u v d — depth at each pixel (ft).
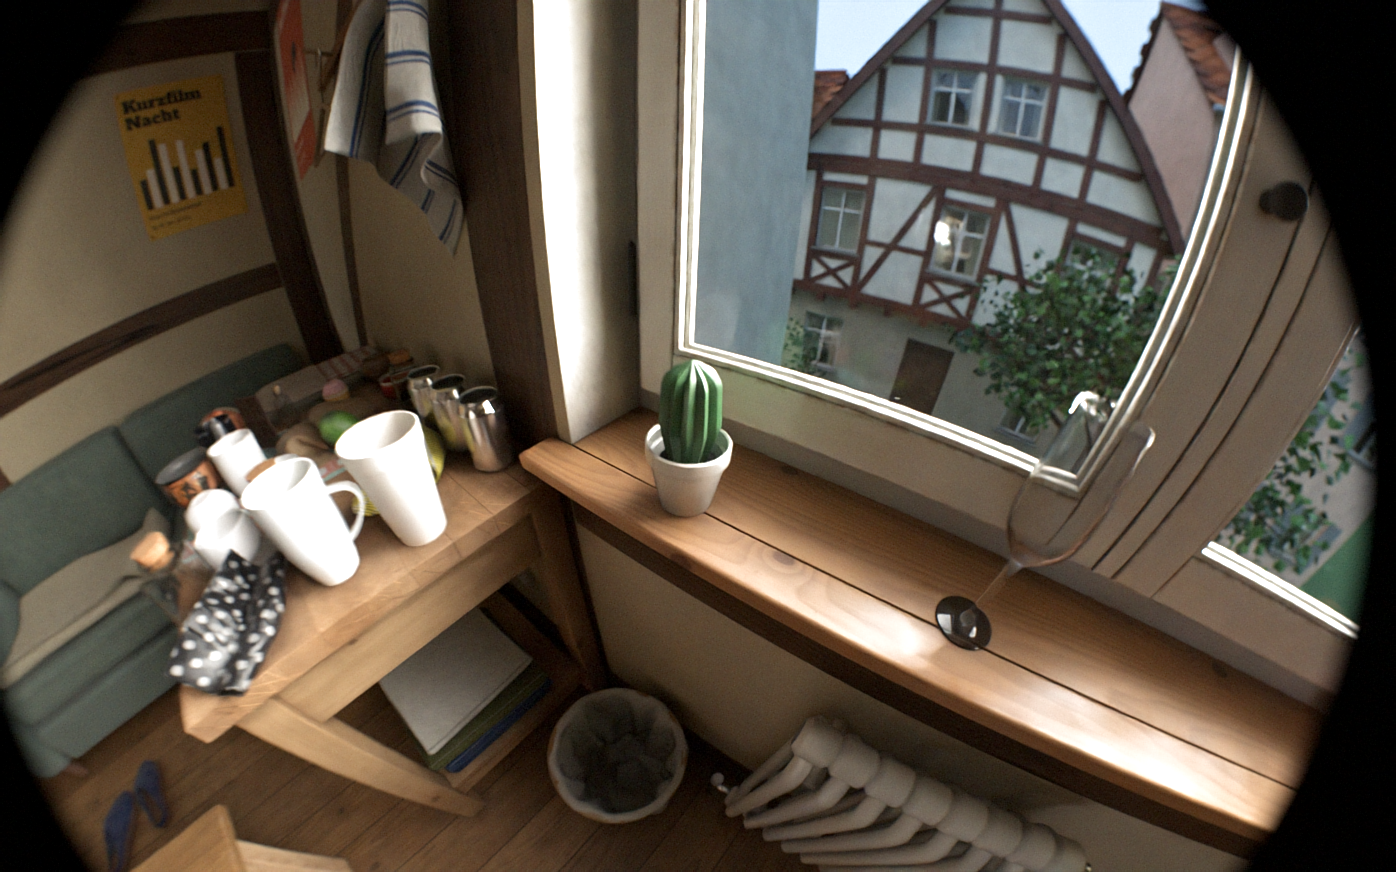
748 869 2.101
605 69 0.956
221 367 3.559
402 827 2.123
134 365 2.523
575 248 1.238
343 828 1.978
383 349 3.031
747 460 1.548
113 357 2.256
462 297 1.648
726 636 1.633
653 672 2.476
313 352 4.646
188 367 3.162
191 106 1.851
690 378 1.017
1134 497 0.654
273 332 4.034
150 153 1.742
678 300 1.329
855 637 0.911
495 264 1.356
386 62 0.751
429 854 2.000
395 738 2.732
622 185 1.263
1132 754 0.499
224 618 0.879
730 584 1.088
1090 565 0.796
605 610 2.397
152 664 1.962
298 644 0.948
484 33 0.800
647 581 1.822
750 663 1.628
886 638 0.901
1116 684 0.660
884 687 1.158
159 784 1.533
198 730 0.642
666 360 1.492
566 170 1.061
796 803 1.229
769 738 1.944
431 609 1.515
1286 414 0.307
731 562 1.128
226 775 1.950
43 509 1.457
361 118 0.937
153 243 2.245
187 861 0.724
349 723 2.744
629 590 2.004
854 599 1.008
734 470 1.493
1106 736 0.561
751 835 2.317
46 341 1.453
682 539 1.202
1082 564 0.813
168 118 1.708
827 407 1.174
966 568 1.072
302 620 1.023
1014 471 0.880
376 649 1.319
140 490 2.504
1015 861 0.666
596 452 1.580
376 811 2.173
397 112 0.846
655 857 2.193
